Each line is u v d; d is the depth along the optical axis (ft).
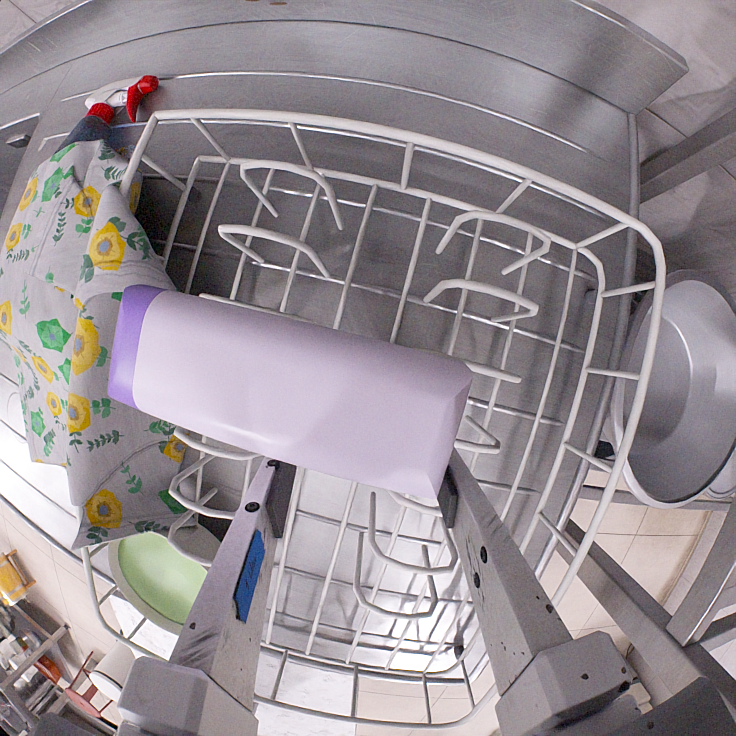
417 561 0.859
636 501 1.780
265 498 0.254
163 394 0.252
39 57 0.628
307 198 0.804
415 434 0.247
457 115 0.782
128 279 0.536
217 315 0.255
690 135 0.735
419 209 0.803
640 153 1.008
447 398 0.245
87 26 0.575
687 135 0.746
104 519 0.592
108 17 0.572
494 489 0.843
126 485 0.687
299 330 0.257
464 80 0.773
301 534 0.858
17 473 0.875
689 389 1.721
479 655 0.884
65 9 0.429
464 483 0.260
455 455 0.302
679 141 0.803
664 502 1.336
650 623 0.541
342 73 0.777
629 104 0.718
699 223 1.203
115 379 0.253
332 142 0.793
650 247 1.730
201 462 0.679
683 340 1.701
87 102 0.694
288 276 0.817
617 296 0.807
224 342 0.248
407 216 0.801
